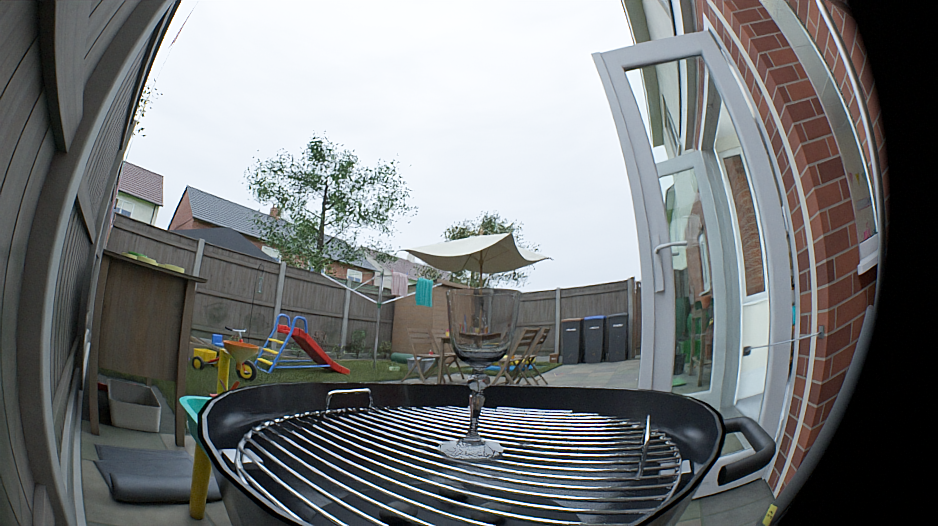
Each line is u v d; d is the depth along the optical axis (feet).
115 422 3.412
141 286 4.178
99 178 3.740
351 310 24.500
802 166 1.233
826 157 0.846
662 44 3.526
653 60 3.635
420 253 16.498
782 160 1.712
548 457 1.100
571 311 22.677
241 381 9.890
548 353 22.769
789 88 1.289
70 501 0.965
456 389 1.572
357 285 25.418
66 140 1.108
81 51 0.810
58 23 0.493
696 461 0.343
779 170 1.832
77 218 2.567
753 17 1.605
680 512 0.188
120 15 1.279
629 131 3.730
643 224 3.287
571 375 14.609
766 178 2.086
